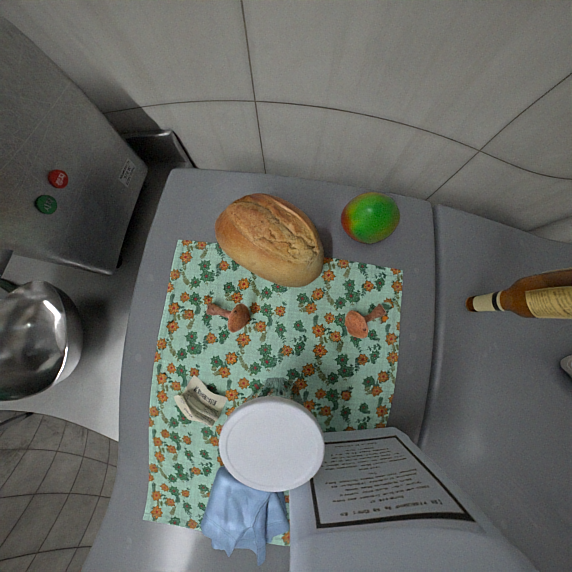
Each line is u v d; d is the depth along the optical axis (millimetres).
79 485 945
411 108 251
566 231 361
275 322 269
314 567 80
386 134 311
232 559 199
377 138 324
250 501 203
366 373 257
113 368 343
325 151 378
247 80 251
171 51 201
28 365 297
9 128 161
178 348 261
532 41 157
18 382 273
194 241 290
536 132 219
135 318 268
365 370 258
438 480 123
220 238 234
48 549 899
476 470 223
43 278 376
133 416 239
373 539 88
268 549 202
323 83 244
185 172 315
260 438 146
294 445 145
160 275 281
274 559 200
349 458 176
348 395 251
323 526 97
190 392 249
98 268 313
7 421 949
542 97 188
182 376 253
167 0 159
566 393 246
